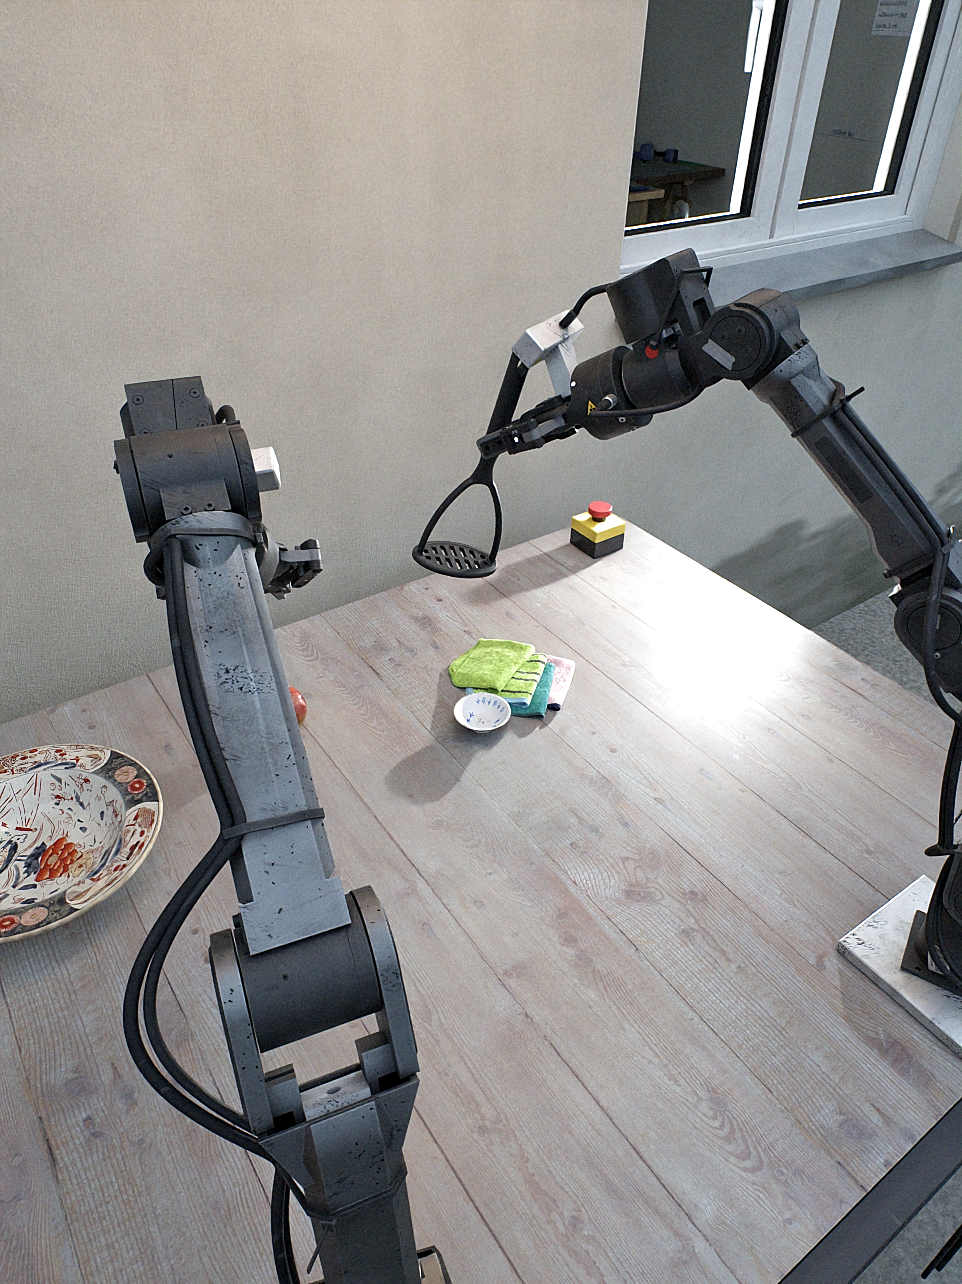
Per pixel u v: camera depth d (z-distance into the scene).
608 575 1.502
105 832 1.004
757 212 1.862
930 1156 0.762
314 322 1.287
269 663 0.461
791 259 1.931
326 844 0.440
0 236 1.014
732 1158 0.755
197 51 1.037
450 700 1.232
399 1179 0.430
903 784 1.117
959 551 0.712
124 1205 0.718
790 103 1.765
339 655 1.310
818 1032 0.848
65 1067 0.808
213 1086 0.796
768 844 1.034
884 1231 0.716
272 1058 0.818
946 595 0.686
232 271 1.184
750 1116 0.784
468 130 1.280
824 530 2.469
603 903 0.963
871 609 2.815
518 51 1.265
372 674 1.275
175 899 0.417
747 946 0.923
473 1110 0.784
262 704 0.452
